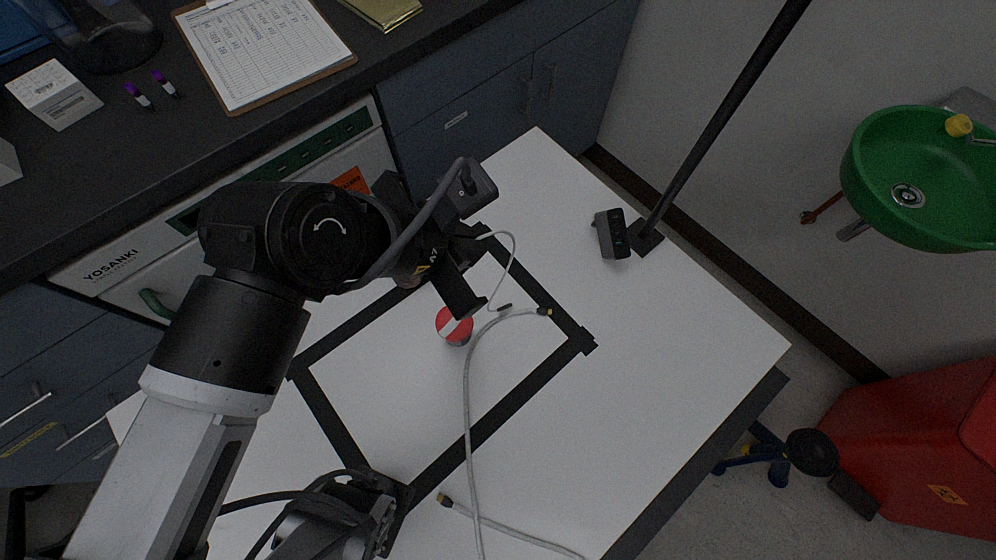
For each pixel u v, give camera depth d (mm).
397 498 546
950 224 707
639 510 559
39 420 762
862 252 1092
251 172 688
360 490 456
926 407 972
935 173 752
